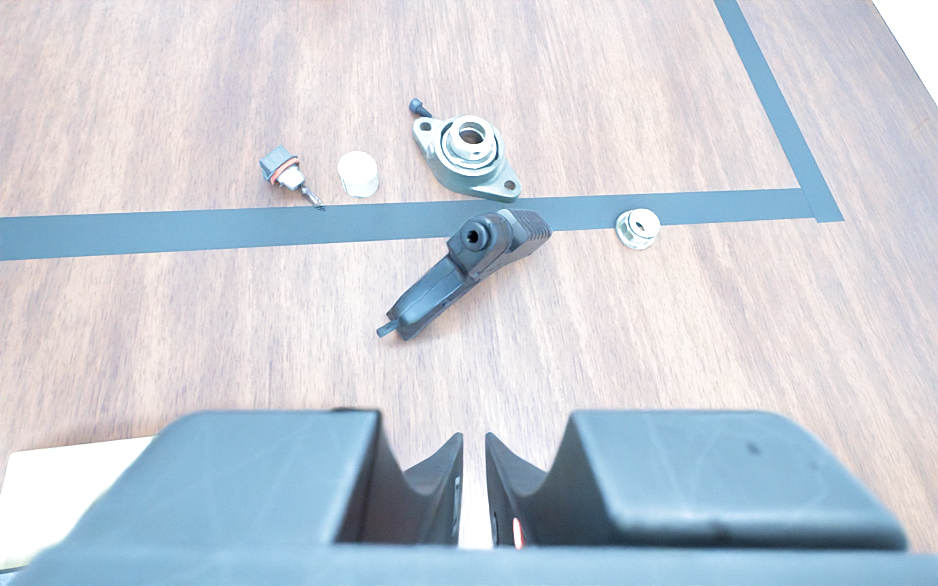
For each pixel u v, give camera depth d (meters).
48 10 0.339
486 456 0.124
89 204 0.288
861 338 0.346
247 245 0.295
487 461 0.118
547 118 0.379
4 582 0.198
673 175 0.377
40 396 0.244
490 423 0.277
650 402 0.299
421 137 0.336
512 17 0.419
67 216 0.283
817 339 0.339
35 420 0.240
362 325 0.287
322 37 0.372
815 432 0.310
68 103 0.312
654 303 0.328
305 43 0.367
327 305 0.288
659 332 0.320
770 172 0.397
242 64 0.349
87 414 0.245
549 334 0.306
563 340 0.306
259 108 0.336
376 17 0.391
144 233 0.287
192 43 0.349
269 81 0.347
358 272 0.300
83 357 0.255
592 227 0.344
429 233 0.319
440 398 0.278
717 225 0.365
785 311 0.344
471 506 0.258
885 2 0.515
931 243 0.396
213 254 0.289
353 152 0.307
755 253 0.360
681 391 0.305
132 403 0.250
